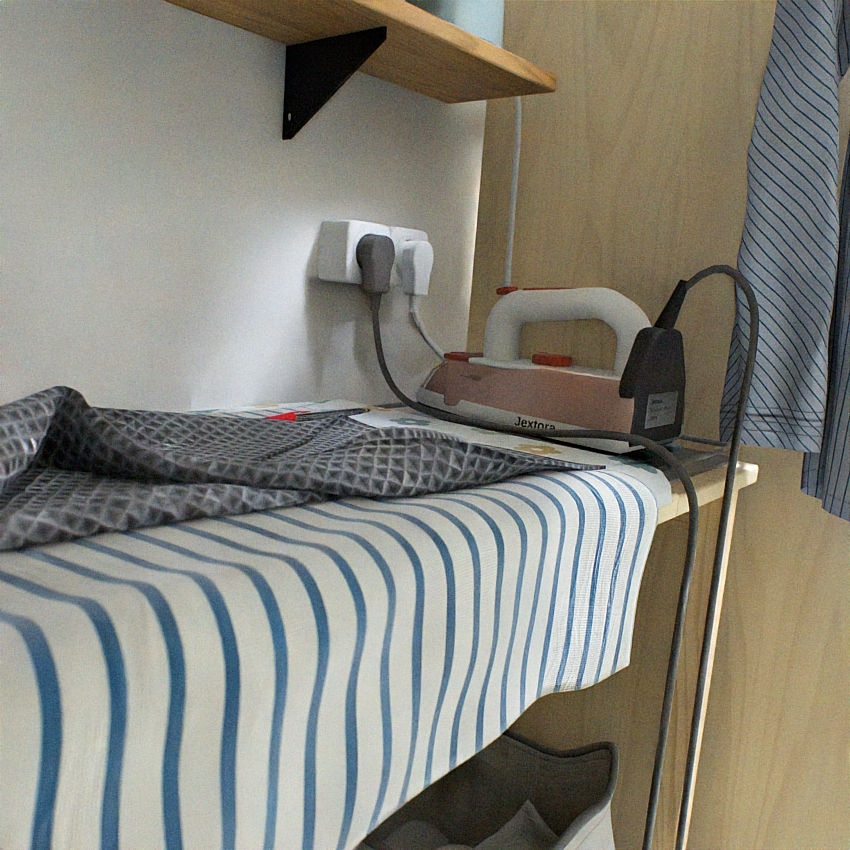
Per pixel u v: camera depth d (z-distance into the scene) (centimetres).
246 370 78.0
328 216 82.8
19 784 21.6
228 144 72.2
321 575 31.7
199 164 70.3
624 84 86.0
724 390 73.8
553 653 47.0
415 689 36.2
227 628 27.5
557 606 46.9
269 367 80.1
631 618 53.0
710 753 86.1
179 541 35.1
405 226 92.0
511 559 41.5
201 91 69.2
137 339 68.5
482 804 94.4
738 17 77.9
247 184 74.5
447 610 37.1
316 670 30.0
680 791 81.2
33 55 58.3
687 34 81.2
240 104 72.4
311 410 72.6
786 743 80.8
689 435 80.7
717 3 79.0
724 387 73.9
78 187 62.5
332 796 32.5
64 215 62.0
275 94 75.2
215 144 71.2
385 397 94.3
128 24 63.3
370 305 82.1
